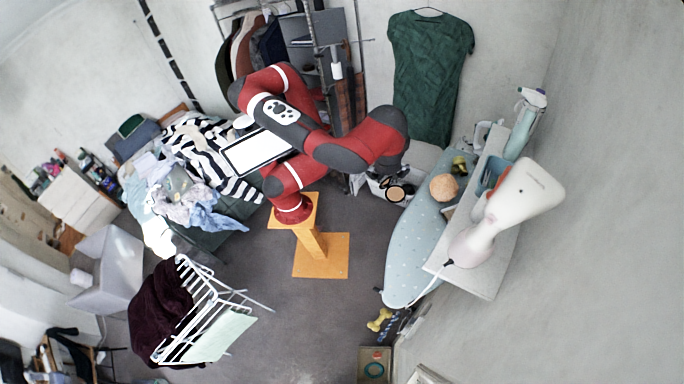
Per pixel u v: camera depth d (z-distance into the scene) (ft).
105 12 3.806
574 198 0.889
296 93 2.190
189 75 7.372
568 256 0.732
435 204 3.203
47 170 4.949
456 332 1.603
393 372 3.454
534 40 2.128
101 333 4.516
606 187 0.599
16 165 3.412
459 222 1.762
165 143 4.126
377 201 6.730
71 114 5.121
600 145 0.716
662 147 0.254
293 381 3.934
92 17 3.485
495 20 2.283
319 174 2.932
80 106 5.337
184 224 4.292
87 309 3.501
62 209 5.430
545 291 0.775
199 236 5.100
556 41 1.870
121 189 8.268
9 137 2.731
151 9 4.640
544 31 1.893
